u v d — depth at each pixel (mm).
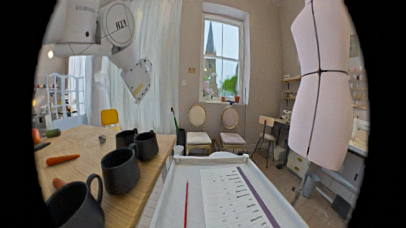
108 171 124
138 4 1234
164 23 1331
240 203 207
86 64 1318
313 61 201
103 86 1322
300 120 279
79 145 226
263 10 1400
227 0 1363
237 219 168
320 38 141
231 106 1621
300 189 276
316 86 201
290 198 684
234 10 1450
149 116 1597
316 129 196
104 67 1479
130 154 216
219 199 225
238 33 1822
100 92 1269
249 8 1398
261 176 278
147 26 1315
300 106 285
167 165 489
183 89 1630
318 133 187
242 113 1765
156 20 1354
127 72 174
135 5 1192
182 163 378
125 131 334
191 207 202
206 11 1587
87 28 53
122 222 96
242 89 1953
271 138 1361
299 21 222
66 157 118
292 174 1028
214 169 351
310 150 218
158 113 1658
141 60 204
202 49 1773
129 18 113
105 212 94
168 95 1535
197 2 1355
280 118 1678
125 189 145
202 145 1223
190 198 227
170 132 1726
